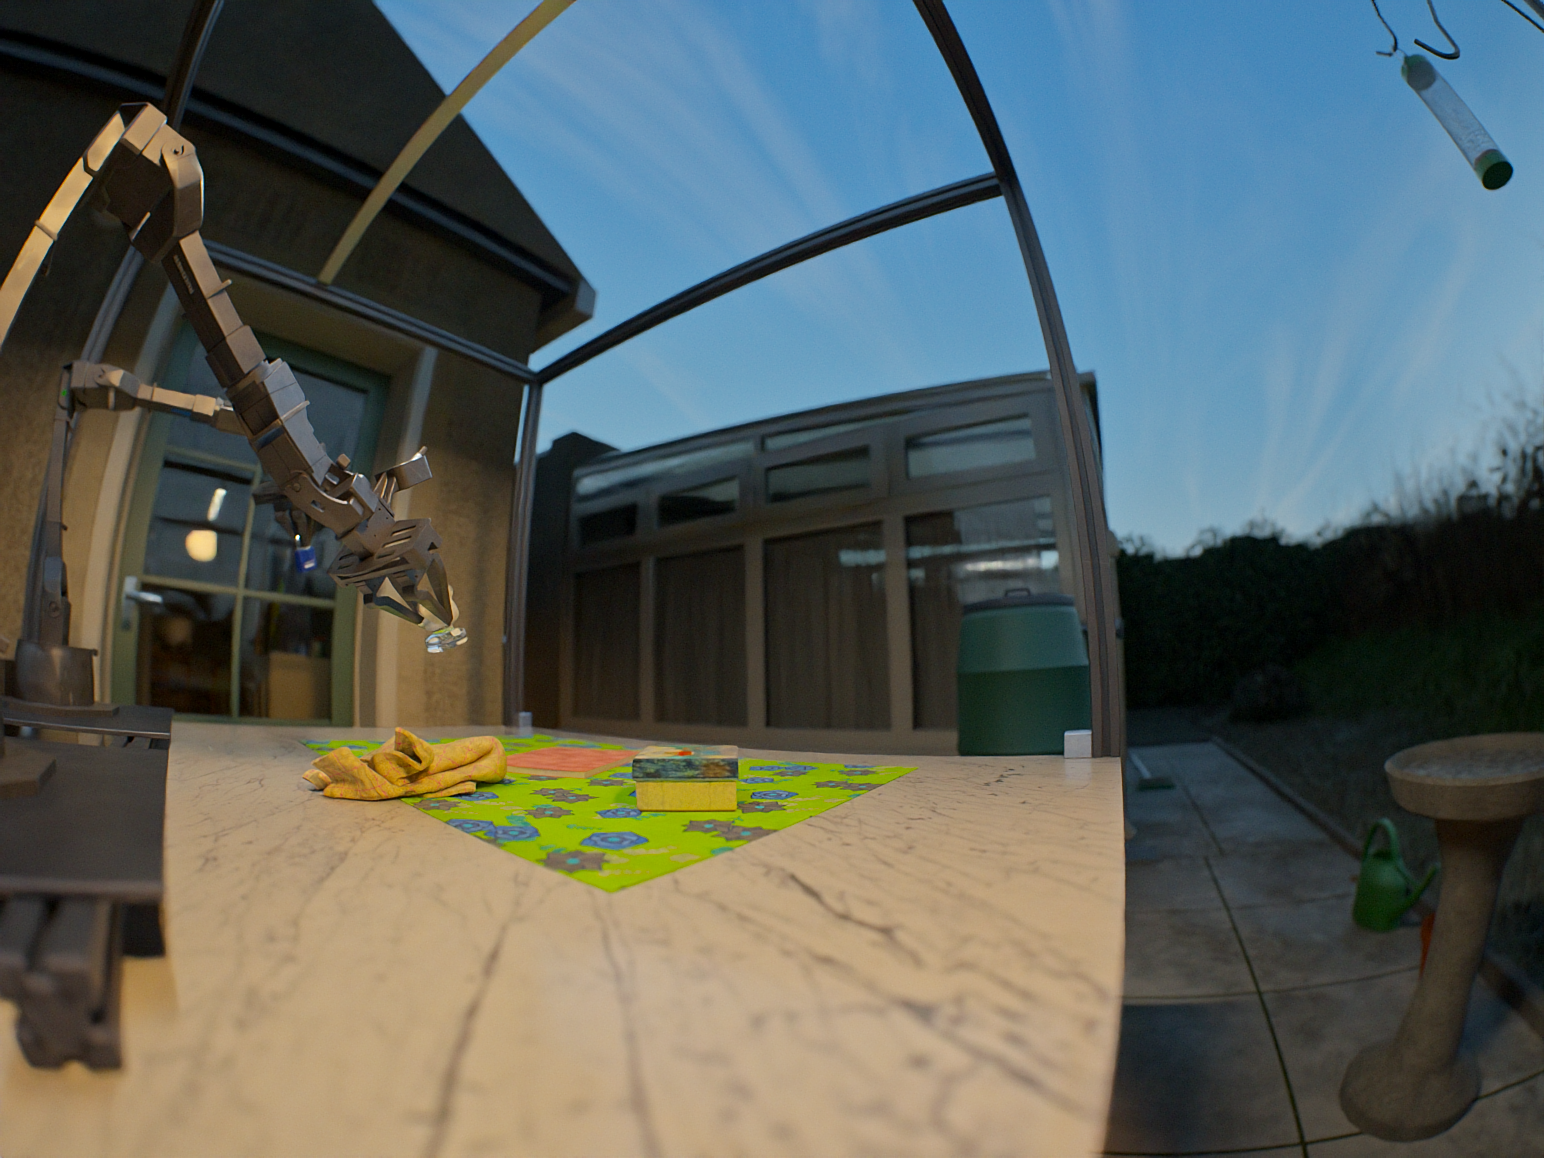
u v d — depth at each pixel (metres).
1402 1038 0.353
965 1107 0.115
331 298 1.021
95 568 0.840
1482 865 0.335
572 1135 0.103
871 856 0.378
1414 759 0.561
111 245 0.748
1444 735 2.111
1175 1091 0.627
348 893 0.240
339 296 1.046
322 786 0.463
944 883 0.312
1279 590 7.342
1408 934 0.722
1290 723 4.564
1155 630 8.700
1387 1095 0.300
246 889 0.204
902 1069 0.139
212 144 0.962
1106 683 0.711
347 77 1.259
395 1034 0.131
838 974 0.210
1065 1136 0.094
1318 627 6.749
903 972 0.207
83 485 0.804
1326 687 5.034
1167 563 8.908
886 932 0.250
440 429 1.933
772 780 0.699
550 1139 0.100
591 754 0.852
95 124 0.507
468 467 2.043
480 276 2.084
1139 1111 0.610
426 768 0.524
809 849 0.403
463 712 1.929
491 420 2.144
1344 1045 0.515
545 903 0.279
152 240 0.208
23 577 0.628
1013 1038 0.147
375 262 1.653
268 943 0.161
